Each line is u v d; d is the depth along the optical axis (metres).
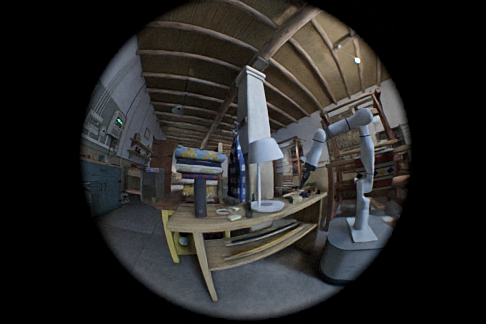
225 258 0.277
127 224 0.438
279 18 0.461
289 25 0.461
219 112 2.670
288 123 3.824
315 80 1.593
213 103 2.685
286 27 0.504
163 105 2.180
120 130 0.847
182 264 0.340
